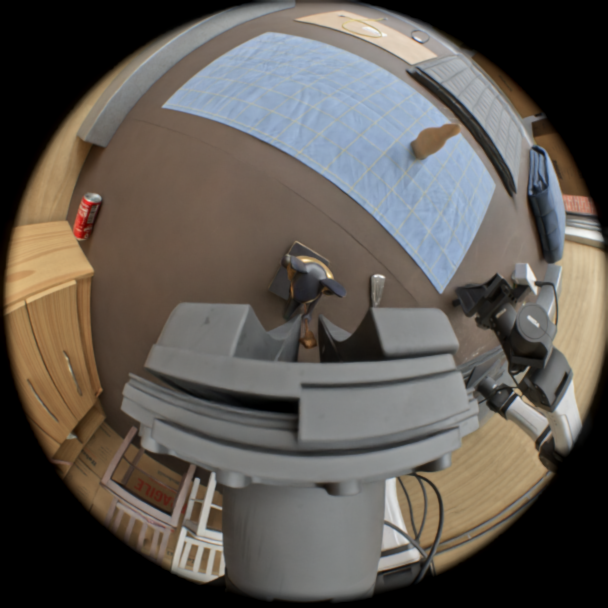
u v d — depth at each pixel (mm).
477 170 208
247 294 289
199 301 289
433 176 227
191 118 171
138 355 327
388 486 162
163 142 181
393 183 236
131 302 282
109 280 261
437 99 146
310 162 226
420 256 276
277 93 170
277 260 274
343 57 118
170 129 171
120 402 415
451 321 322
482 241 266
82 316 245
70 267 165
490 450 288
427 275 287
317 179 237
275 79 153
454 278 292
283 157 222
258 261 274
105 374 363
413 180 233
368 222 260
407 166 224
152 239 247
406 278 289
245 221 253
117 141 137
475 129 152
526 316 99
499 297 174
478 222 251
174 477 654
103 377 371
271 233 261
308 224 259
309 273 100
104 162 150
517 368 119
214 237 258
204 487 747
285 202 247
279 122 197
